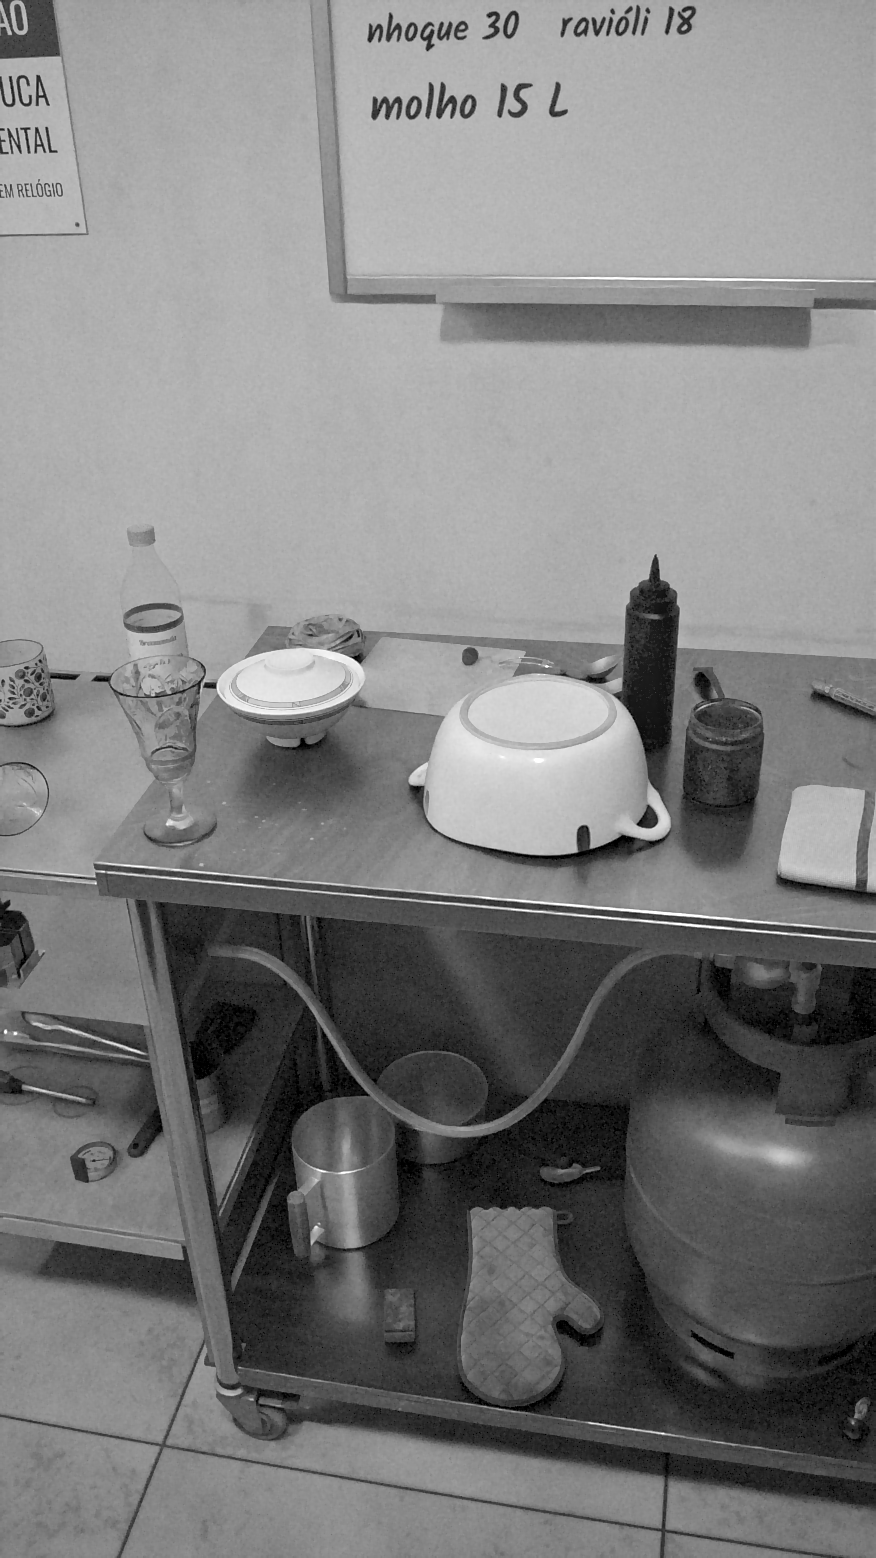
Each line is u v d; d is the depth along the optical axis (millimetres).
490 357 1568
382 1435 1719
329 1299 1708
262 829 1275
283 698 1359
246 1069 1961
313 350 1604
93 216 1571
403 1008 2109
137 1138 1827
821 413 1526
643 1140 1526
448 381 1592
